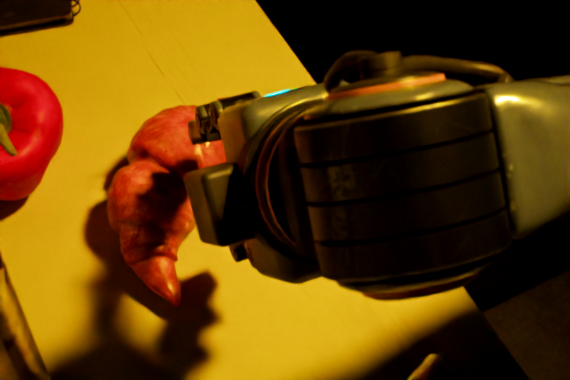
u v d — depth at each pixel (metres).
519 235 0.439
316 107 0.422
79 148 0.754
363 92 0.409
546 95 0.440
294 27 1.763
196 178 0.512
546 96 0.440
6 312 0.474
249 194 0.497
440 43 1.747
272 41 0.799
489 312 1.521
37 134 0.689
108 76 0.784
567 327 1.509
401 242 0.399
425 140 0.396
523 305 1.526
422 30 1.760
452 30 1.760
